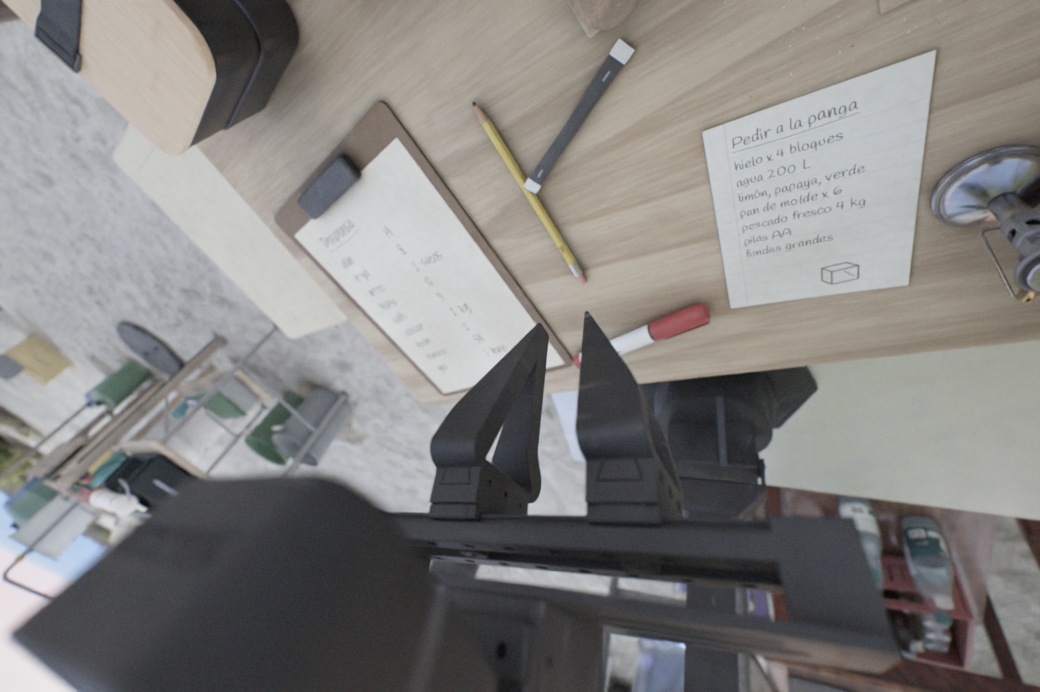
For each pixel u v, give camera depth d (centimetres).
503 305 44.3
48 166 196.6
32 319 369.1
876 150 25.0
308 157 40.8
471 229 39.2
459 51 29.6
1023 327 28.5
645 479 11.2
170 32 25.8
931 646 139.3
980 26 20.5
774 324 34.9
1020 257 20.6
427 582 5.2
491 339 48.6
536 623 9.3
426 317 50.2
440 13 28.4
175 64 27.2
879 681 89.0
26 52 151.7
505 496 15.5
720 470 46.5
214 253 84.4
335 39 32.2
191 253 202.6
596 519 11.4
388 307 51.5
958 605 119.9
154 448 177.4
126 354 340.4
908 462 53.4
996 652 136.9
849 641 7.3
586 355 15.3
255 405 312.0
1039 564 92.0
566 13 26.0
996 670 193.9
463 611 9.8
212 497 5.6
